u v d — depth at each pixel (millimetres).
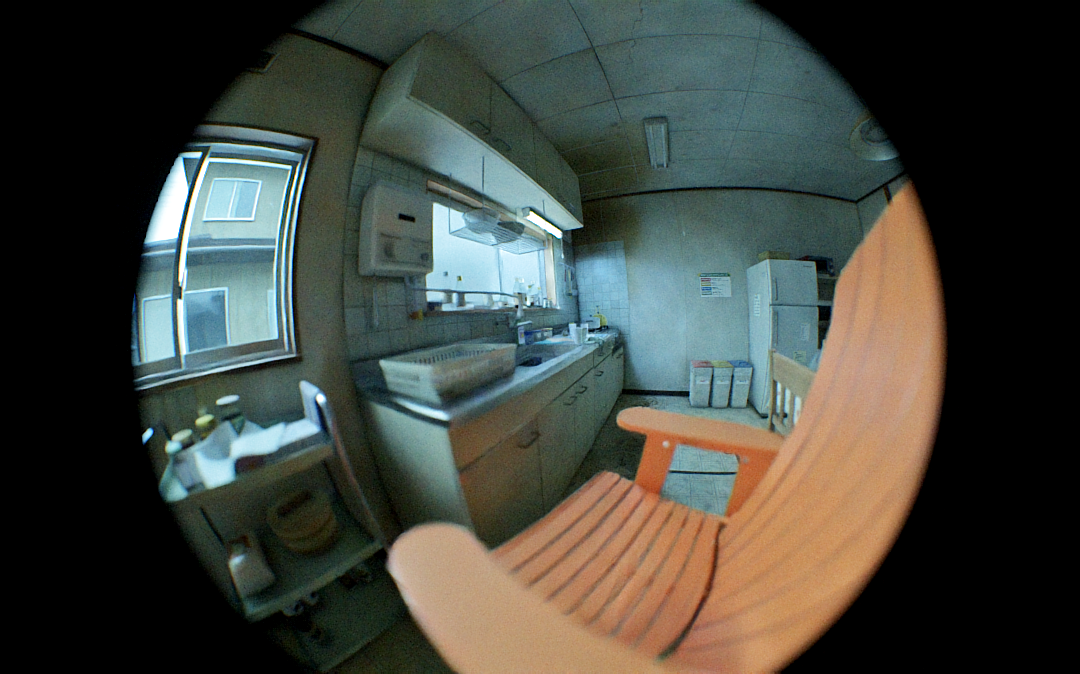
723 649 72
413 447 588
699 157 1501
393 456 670
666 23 359
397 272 821
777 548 155
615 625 214
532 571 336
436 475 559
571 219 1875
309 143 443
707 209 2070
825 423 195
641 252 2510
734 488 387
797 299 1329
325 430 508
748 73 462
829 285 1463
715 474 1130
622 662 78
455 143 795
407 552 209
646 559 345
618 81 849
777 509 218
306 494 405
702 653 89
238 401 299
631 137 1408
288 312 555
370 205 669
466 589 169
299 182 494
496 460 651
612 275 2698
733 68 482
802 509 158
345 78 418
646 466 555
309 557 296
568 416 1160
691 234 2215
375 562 579
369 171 697
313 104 368
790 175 1246
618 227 2576
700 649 100
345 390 707
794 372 502
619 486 571
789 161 1062
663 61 620
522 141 1098
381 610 378
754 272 1750
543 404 923
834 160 689
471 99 707
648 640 171
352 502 652
